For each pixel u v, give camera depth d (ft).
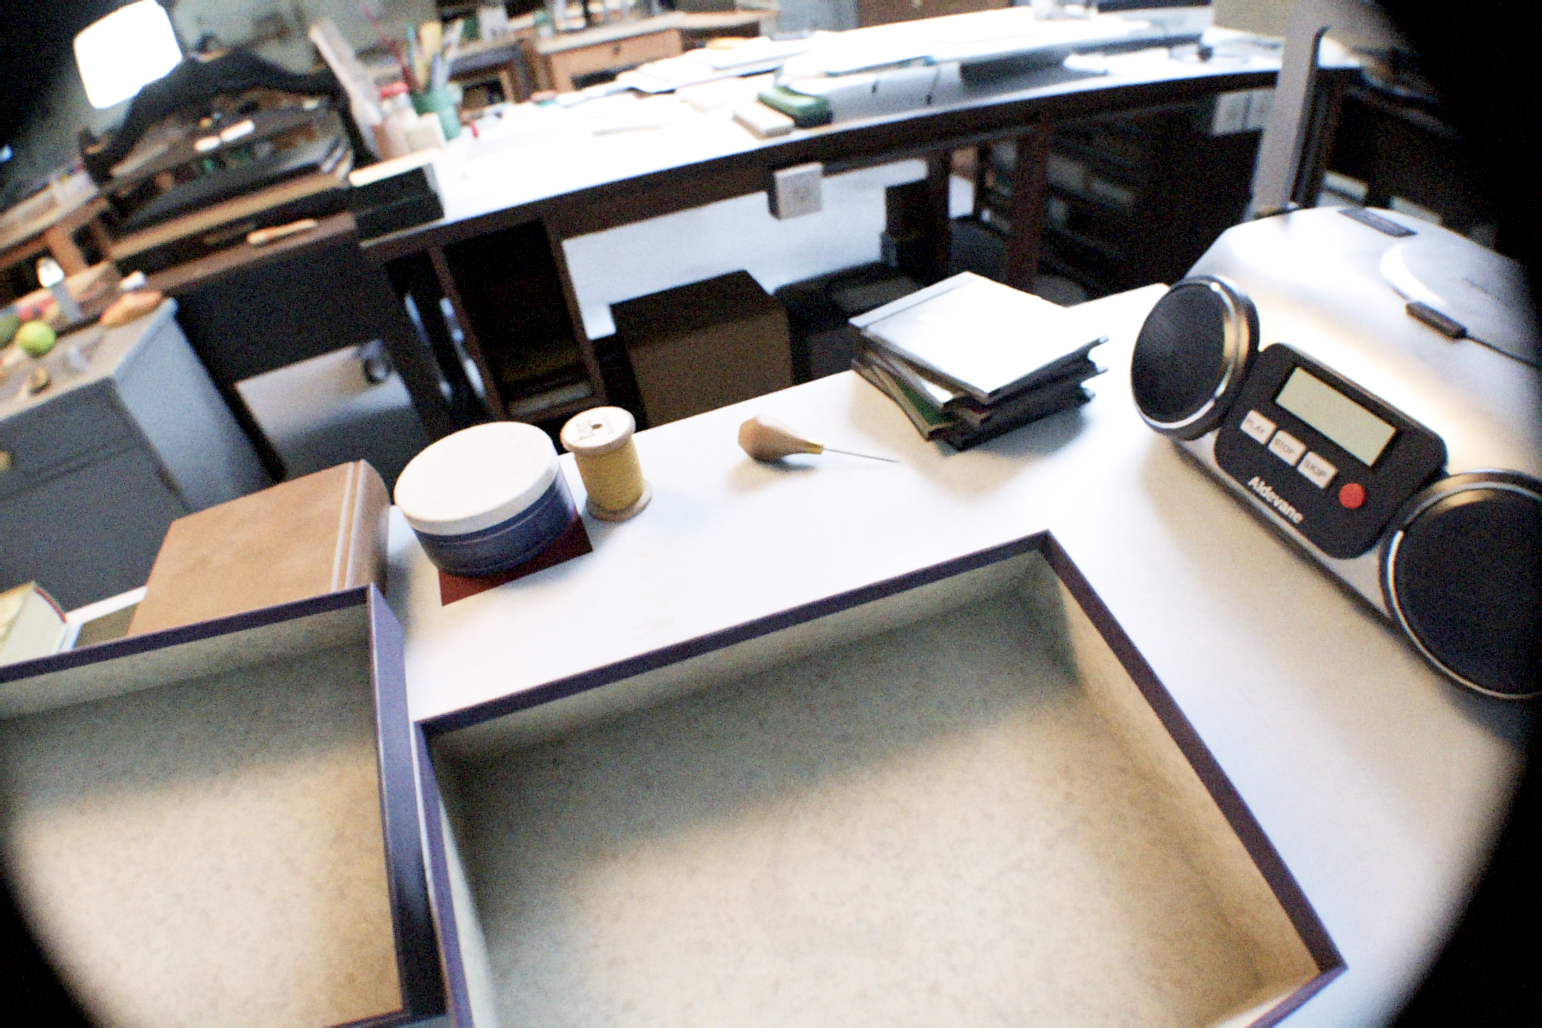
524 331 5.484
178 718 1.037
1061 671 1.005
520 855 0.839
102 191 4.168
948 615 1.059
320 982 0.855
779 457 1.643
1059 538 1.362
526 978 0.756
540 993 0.747
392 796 0.900
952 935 0.792
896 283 5.992
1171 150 5.611
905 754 0.927
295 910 0.902
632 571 1.451
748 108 4.415
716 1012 0.741
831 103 4.597
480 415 7.417
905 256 6.443
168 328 4.241
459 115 5.993
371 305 4.834
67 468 3.655
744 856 0.846
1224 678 1.081
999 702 0.974
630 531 1.547
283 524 1.472
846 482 1.576
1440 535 0.887
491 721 0.838
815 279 6.295
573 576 1.463
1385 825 0.859
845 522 1.477
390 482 6.756
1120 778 0.908
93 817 0.930
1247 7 8.277
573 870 0.830
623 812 0.875
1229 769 0.968
